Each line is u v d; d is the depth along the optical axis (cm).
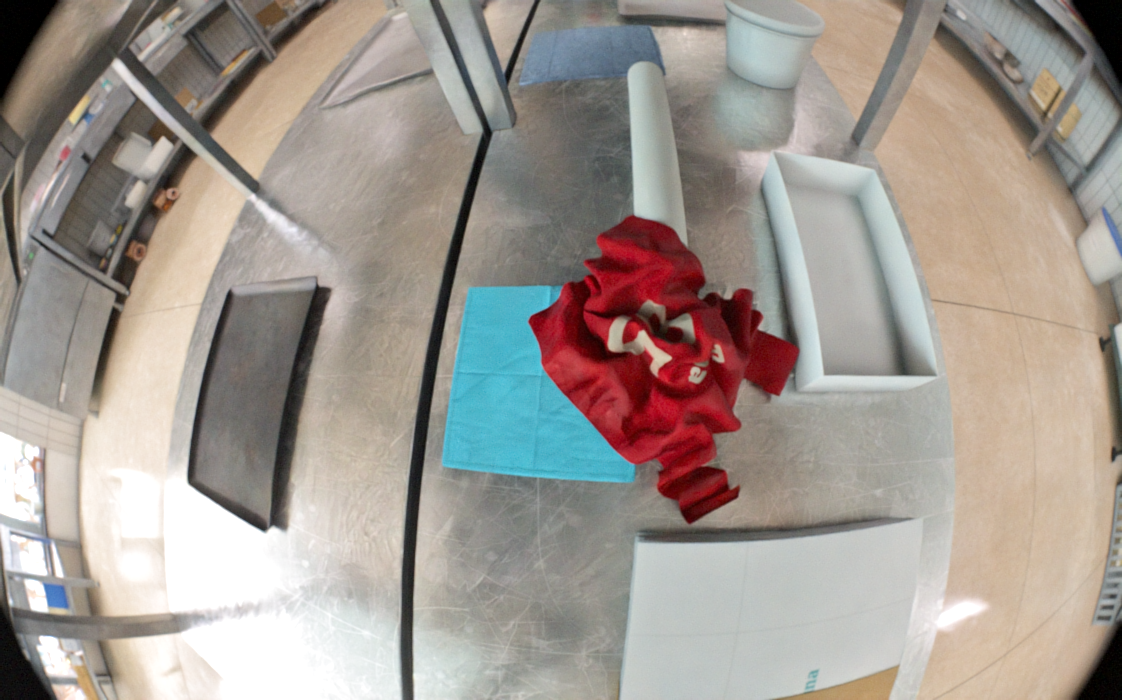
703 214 44.8
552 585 34.1
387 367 44.7
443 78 45.1
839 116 48.1
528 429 39.6
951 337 51.1
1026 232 51.9
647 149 42.3
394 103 65.8
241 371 49.0
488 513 37.4
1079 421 31.4
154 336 92.4
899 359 34.5
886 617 21.9
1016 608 25.3
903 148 67.0
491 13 76.9
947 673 27.7
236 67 149.1
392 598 35.4
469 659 32.2
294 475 42.1
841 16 95.4
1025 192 55.3
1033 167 57.0
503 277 46.0
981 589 32.6
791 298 37.9
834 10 97.8
